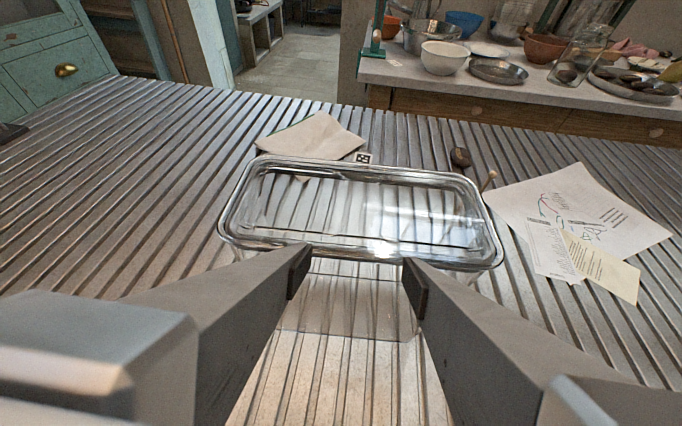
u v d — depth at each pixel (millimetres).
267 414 264
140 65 1518
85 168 495
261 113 694
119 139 558
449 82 821
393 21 1122
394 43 1070
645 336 346
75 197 440
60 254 368
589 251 436
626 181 582
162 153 536
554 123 929
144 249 382
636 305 382
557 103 825
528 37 981
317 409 270
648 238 467
